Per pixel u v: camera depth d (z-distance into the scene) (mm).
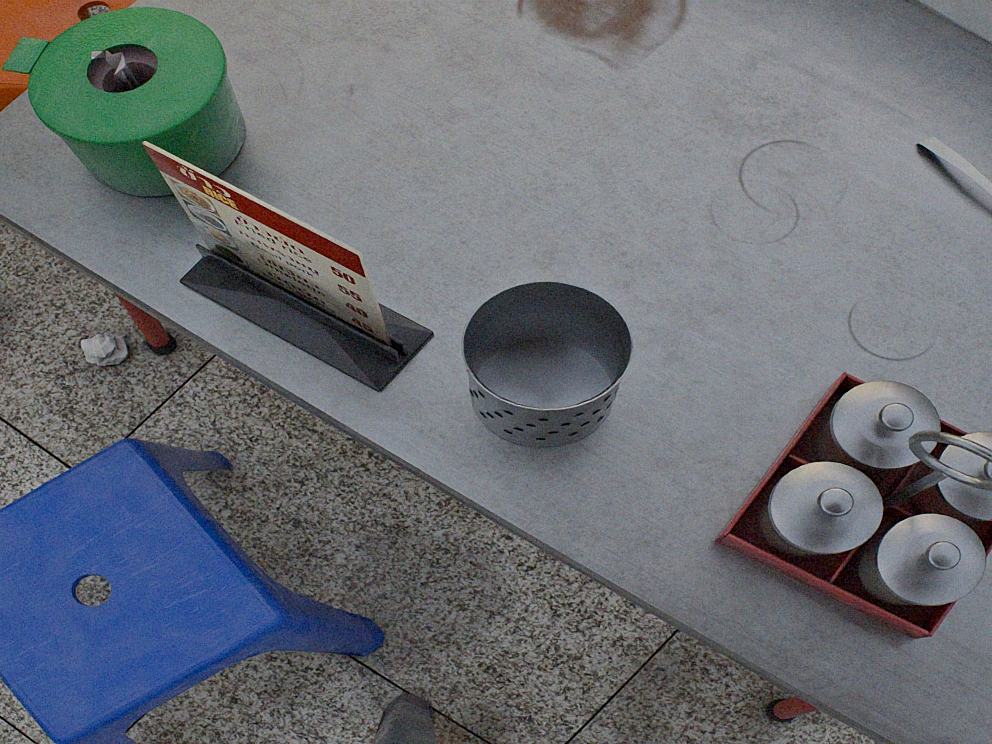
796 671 823
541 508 862
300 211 936
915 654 825
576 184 941
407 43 985
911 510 854
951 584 756
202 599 1061
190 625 1054
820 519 769
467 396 888
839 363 894
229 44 987
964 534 767
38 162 954
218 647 1046
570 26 988
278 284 878
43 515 1086
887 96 967
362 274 726
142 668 1041
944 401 883
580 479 868
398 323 900
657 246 924
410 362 897
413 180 944
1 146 960
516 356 893
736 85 970
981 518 773
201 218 816
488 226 931
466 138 955
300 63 980
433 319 907
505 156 950
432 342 902
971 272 916
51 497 1089
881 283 914
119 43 851
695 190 939
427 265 921
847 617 834
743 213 933
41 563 1072
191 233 932
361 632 1274
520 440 859
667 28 988
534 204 936
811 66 976
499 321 827
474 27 989
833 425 794
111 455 1102
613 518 859
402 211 935
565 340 891
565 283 778
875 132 956
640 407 884
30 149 958
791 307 908
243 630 1051
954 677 819
